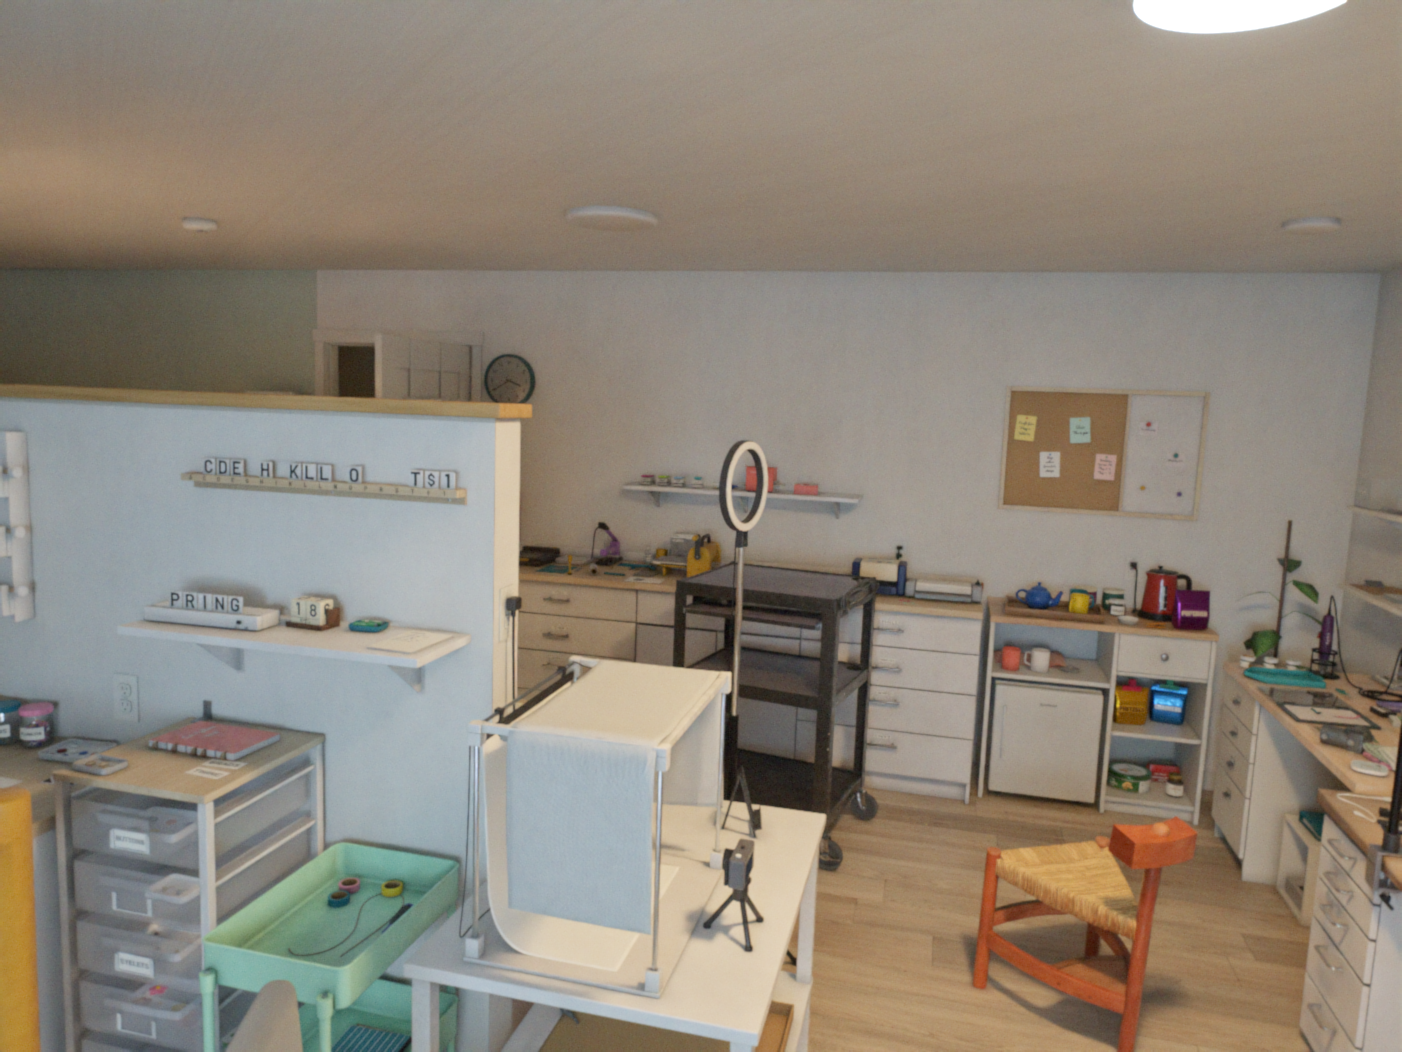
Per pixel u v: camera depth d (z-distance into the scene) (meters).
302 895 2.048
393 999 2.174
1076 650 4.792
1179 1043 2.791
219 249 4.897
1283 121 2.189
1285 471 4.478
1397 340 4.095
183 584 2.252
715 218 3.590
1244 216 3.217
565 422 5.328
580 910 1.689
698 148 2.607
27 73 2.174
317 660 2.184
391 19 1.780
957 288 4.746
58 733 2.394
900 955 3.188
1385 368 4.191
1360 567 4.307
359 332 5.565
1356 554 4.357
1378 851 2.342
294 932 1.938
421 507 2.077
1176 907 3.568
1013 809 4.396
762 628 4.568
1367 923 2.439
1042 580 4.796
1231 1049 2.772
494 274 5.337
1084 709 4.355
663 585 4.626
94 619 2.328
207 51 1.987
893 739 4.471
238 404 2.140
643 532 5.285
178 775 1.929
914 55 1.865
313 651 1.926
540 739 1.681
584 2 1.672
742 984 1.726
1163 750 4.726
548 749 1.675
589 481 5.331
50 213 4.011
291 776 2.096
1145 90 2.016
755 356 5.029
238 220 4.014
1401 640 3.882
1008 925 3.399
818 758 3.707
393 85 2.164
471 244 4.431
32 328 6.151
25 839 1.640
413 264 5.202
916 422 4.864
